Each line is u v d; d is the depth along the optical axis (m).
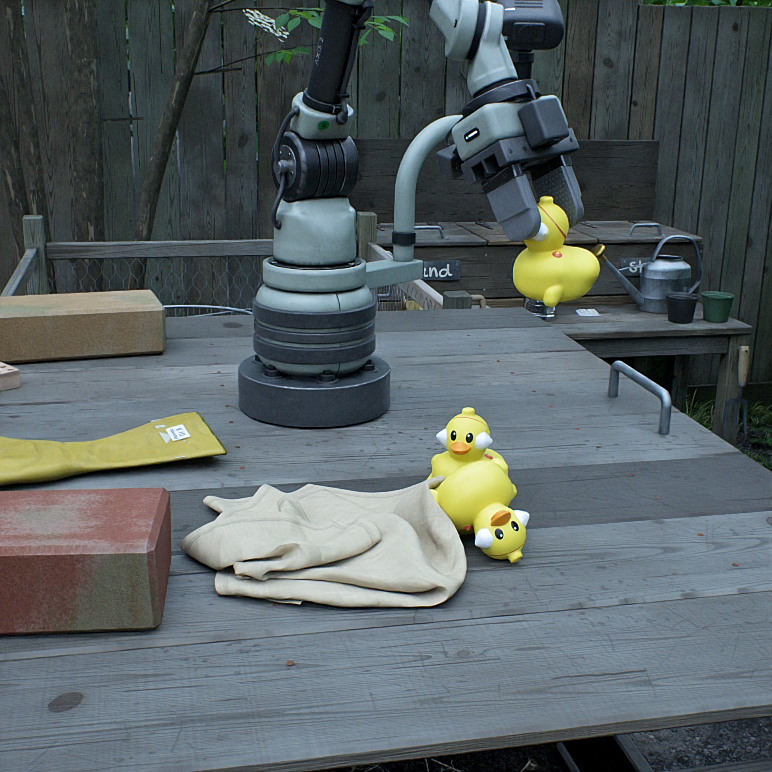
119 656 0.736
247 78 3.547
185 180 3.600
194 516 0.962
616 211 3.854
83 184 3.121
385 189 3.652
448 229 3.573
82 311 1.421
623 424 1.232
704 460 1.126
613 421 1.242
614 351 3.223
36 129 2.875
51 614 0.749
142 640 0.756
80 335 1.427
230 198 3.647
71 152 3.494
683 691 0.709
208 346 1.525
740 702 0.699
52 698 0.686
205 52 3.497
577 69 3.775
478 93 0.935
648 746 2.236
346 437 1.170
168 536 0.829
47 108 3.440
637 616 0.805
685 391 3.694
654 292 3.399
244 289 3.747
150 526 0.772
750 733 2.284
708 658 0.749
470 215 3.742
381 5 3.574
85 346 1.434
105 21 3.405
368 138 3.592
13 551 0.734
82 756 0.630
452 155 1.016
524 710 0.685
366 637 0.767
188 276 3.694
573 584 0.851
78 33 3.023
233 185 3.637
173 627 0.774
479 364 1.466
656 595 0.836
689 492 1.039
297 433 1.179
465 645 0.760
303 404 1.184
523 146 0.909
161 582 0.775
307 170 1.149
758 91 3.948
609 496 1.026
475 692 0.703
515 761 1.466
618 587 0.848
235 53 3.516
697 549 0.917
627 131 3.884
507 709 0.685
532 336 1.620
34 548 0.736
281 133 1.154
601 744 1.389
